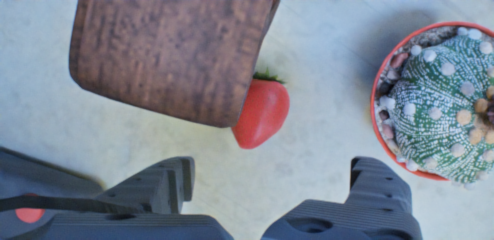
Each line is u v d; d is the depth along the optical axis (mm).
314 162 241
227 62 63
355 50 230
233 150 241
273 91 215
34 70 238
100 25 63
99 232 72
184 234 71
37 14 233
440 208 242
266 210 246
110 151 244
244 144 215
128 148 243
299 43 230
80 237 71
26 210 220
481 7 223
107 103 239
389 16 226
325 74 232
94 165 246
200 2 61
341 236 70
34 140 245
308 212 79
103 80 66
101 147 244
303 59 231
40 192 224
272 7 145
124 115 240
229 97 65
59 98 240
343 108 235
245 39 63
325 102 235
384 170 131
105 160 245
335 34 229
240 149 241
